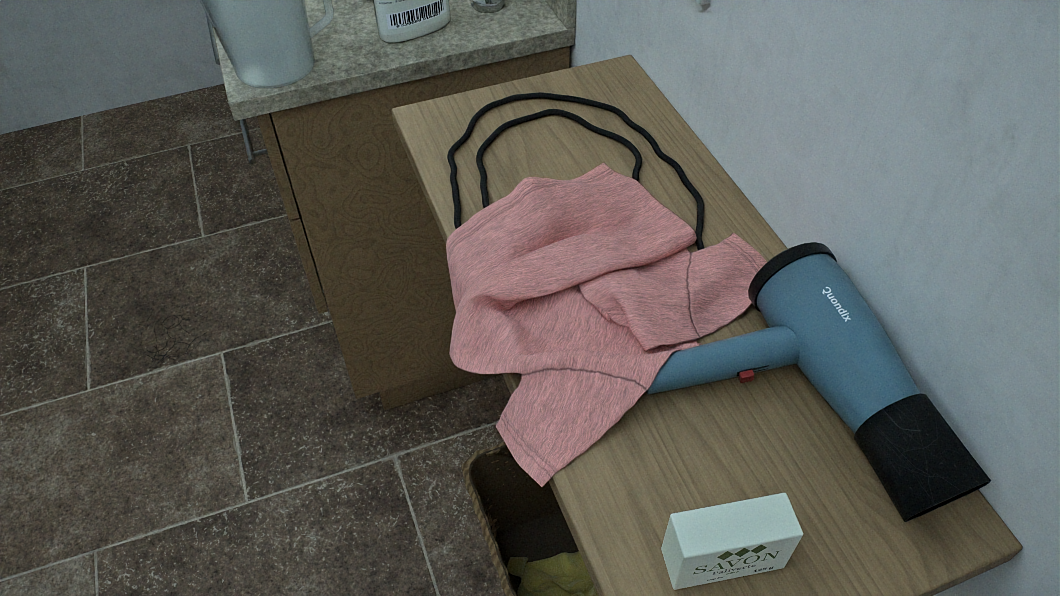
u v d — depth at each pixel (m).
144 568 1.573
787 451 0.685
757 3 0.769
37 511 1.650
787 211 0.821
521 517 1.615
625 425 0.703
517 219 0.824
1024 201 0.541
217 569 1.572
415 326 1.605
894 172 0.656
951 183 0.600
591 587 1.517
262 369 1.879
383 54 1.183
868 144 0.676
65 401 1.824
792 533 0.574
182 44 2.465
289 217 1.302
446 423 1.783
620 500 0.657
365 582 1.555
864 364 0.657
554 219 0.826
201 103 2.539
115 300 2.017
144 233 2.169
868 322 0.677
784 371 0.738
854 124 0.686
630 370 0.702
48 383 1.856
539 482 0.672
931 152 0.610
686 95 0.955
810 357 0.687
